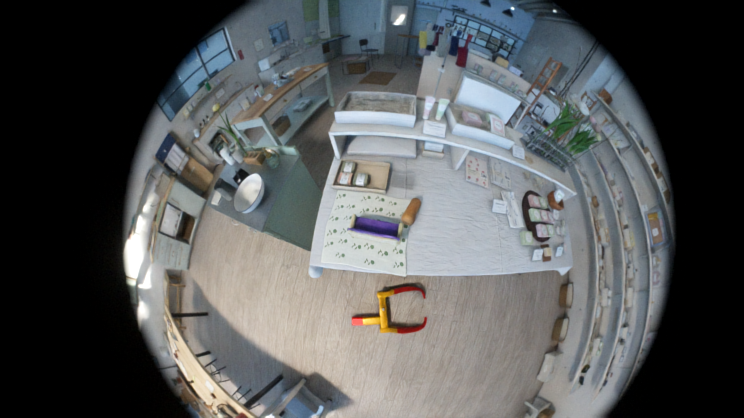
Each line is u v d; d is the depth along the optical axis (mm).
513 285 1393
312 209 1041
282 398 691
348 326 1167
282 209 709
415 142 804
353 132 590
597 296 710
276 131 1298
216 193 567
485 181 801
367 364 1079
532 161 680
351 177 700
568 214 1711
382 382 1032
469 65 1308
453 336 1214
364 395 965
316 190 1021
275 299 1139
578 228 1459
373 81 2247
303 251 1300
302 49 1584
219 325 876
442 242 689
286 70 1540
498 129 605
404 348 1155
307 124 1758
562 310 1342
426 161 807
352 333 1153
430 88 1914
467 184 794
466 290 1344
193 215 998
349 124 597
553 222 746
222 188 484
